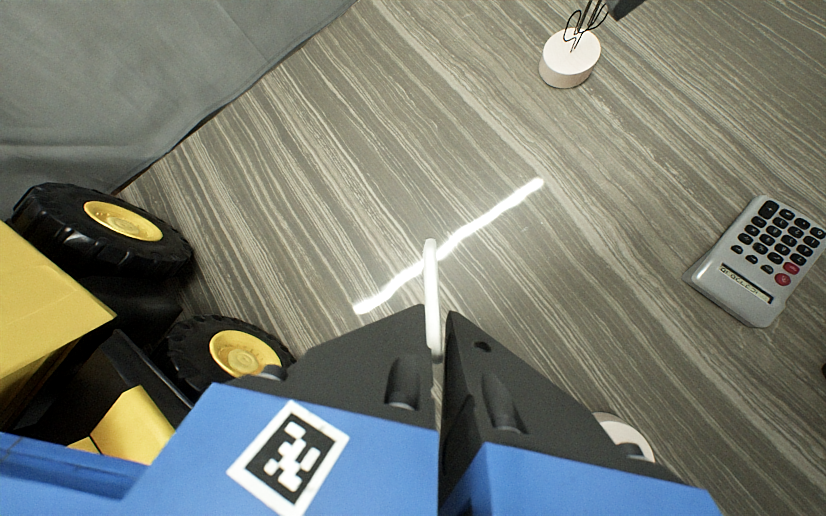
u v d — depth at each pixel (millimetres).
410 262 346
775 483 253
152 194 437
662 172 312
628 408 282
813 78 301
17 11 269
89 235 280
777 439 257
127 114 379
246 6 362
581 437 62
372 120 389
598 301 302
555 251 318
